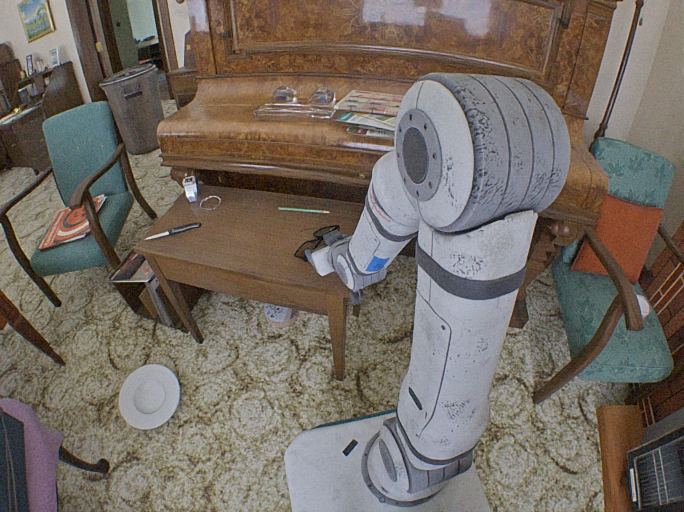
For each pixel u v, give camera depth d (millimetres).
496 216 174
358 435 548
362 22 872
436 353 242
